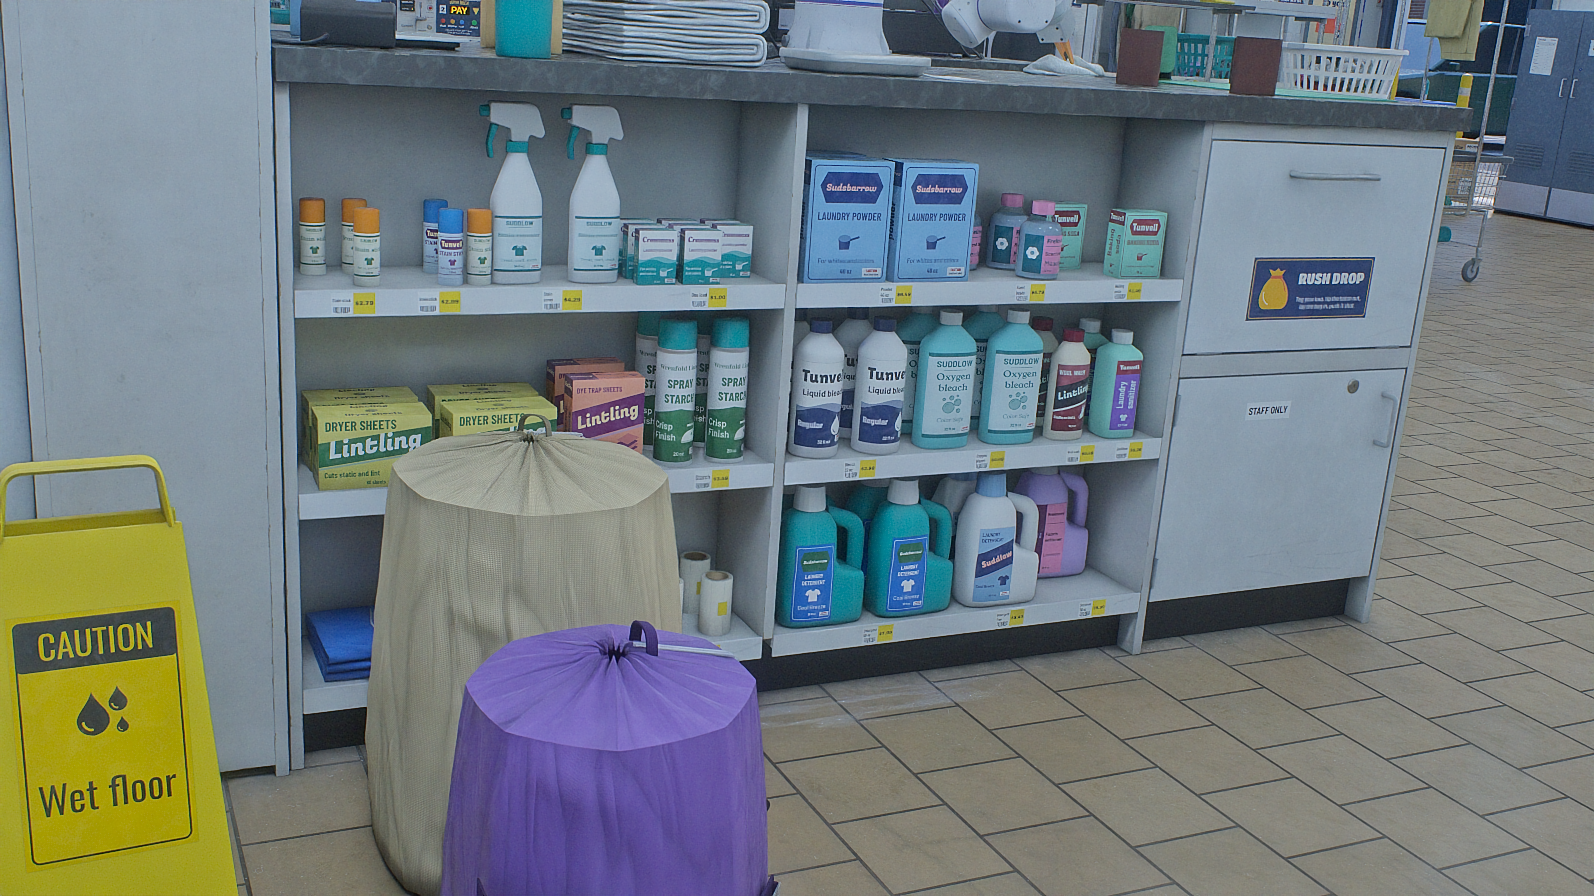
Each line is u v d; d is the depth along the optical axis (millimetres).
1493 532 3967
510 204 2311
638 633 1698
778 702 2708
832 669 2795
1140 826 2369
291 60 2066
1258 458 3018
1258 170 2822
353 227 2236
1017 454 2770
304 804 2266
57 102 1965
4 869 1789
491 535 1895
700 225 2486
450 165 2433
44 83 1953
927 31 4238
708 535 2811
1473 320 7161
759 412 2610
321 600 2540
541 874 1541
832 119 2685
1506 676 3044
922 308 2775
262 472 2204
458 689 1942
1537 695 2963
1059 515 3004
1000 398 2766
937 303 2612
